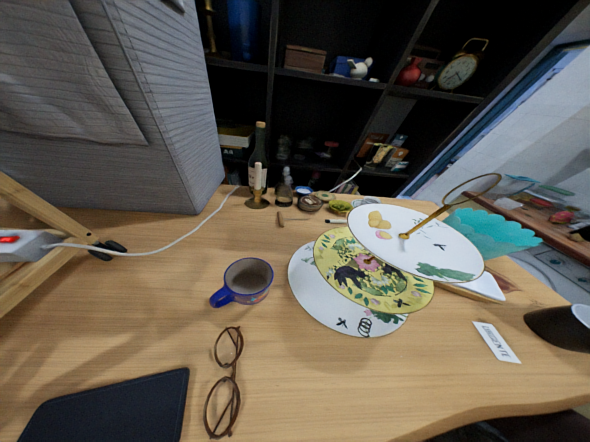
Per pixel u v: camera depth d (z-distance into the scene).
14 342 0.241
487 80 0.532
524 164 1.099
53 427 0.182
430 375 0.262
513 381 0.268
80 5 0.189
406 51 0.445
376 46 0.588
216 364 0.245
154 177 0.388
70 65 0.222
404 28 0.455
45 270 0.255
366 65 0.514
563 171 1.146
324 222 0.553
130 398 0.204
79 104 0.258
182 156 0.379
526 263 0.987
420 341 0.299
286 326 0.295
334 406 0.225
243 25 0.491
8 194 0.213
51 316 0.270
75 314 0.276
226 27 0.607
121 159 0.349
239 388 0.229
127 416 0.193
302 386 0.237
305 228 0.517
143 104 0.269
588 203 1.111
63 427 0.182
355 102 0.703
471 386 0.257
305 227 0.521
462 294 0.378
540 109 0.964
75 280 0.319
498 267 0.472
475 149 1.255
